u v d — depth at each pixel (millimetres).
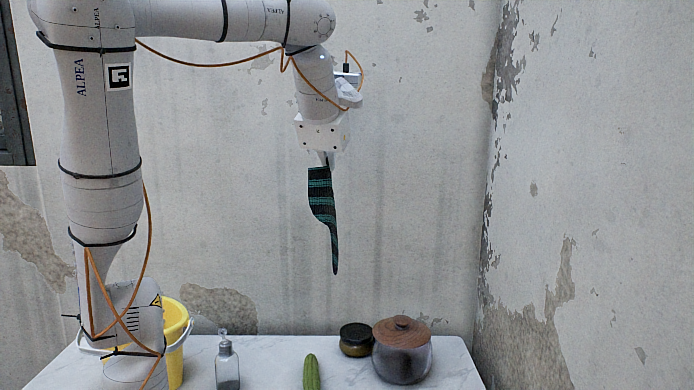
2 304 1170
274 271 1152
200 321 1186
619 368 562
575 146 672
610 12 585
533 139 822
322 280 1159
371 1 997
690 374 447
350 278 1158
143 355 659
